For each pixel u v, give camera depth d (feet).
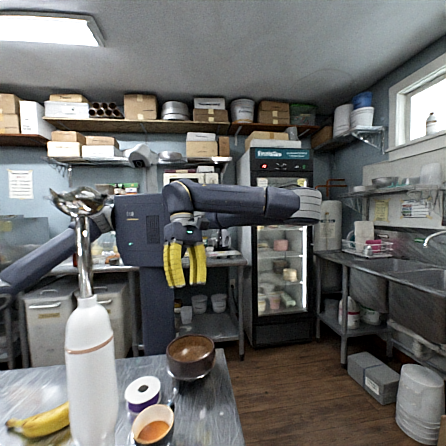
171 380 1.644
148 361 1.865
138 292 7.313
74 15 4.001
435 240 4.829
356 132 6.572
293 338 6.646
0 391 1.560
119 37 4.566
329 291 7.347
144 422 1.195
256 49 5.006
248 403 4.741
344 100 7.438
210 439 1.203
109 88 6.420
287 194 1.879
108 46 4.804
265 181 6.230
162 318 3.184
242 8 3.976
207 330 6.248
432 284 4.519
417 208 5.342
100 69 5.562
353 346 6.626
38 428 1.201
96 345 0.955
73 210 0.907
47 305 5.226
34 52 4.911
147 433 1.155
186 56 5.184
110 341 1.022
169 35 4.550
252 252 6.270
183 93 6.821
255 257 6.287
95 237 3.061
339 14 4.133
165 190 1.927
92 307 0.994
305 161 6.336
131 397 1.397
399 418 4.135
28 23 3.960
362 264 5.513
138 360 1.880
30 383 1.636
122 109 7.480
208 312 7.517
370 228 6.358
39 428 1.202
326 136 7.462
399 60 5.454
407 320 3.927
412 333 4.641
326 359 6.084
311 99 7.344
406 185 4.668
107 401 0.995
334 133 7.098
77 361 0.928
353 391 4.973
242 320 6.036
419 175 5.272
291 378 5.426
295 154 6.278
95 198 0.934
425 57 5.037
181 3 3.853
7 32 4.127
